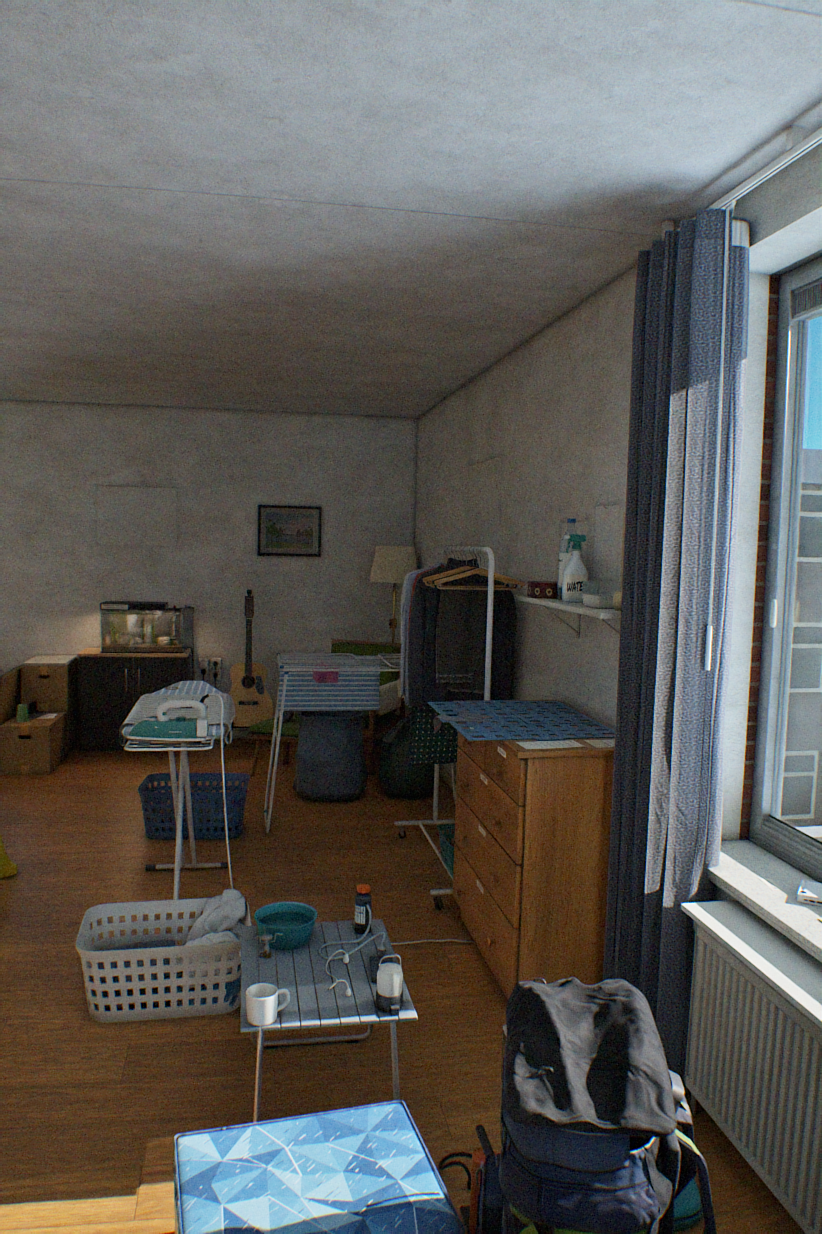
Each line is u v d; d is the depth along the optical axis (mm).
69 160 2313
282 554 6994
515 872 2893
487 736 3019
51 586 6723
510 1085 1473
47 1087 2499
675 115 1993
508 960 2955
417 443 7133
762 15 1587
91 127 2120
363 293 3559
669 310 2490
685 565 2369
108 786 5621
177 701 3180
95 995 3027
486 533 5046
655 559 2548
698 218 2301
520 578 4409
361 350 4635
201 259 3156
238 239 2936
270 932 2568
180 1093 2502
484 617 4205
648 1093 1444
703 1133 2373
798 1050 1904
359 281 3394
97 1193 2087
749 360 2623
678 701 2396
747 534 2671
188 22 1668
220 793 4643
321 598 7106
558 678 3857
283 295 3613
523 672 4346
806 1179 1859
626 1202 1402
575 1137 1403
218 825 4683
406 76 1862
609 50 1733
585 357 3573
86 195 2559
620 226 2721
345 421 7018
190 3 1605
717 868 2501
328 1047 2767
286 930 2559
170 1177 2156
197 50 1770
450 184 2440
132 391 6090
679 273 2396
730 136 2084
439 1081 2601
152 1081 2554
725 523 2419
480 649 4220
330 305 3754
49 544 6694
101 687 6480
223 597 6966
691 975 2435
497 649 4328
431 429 6591
